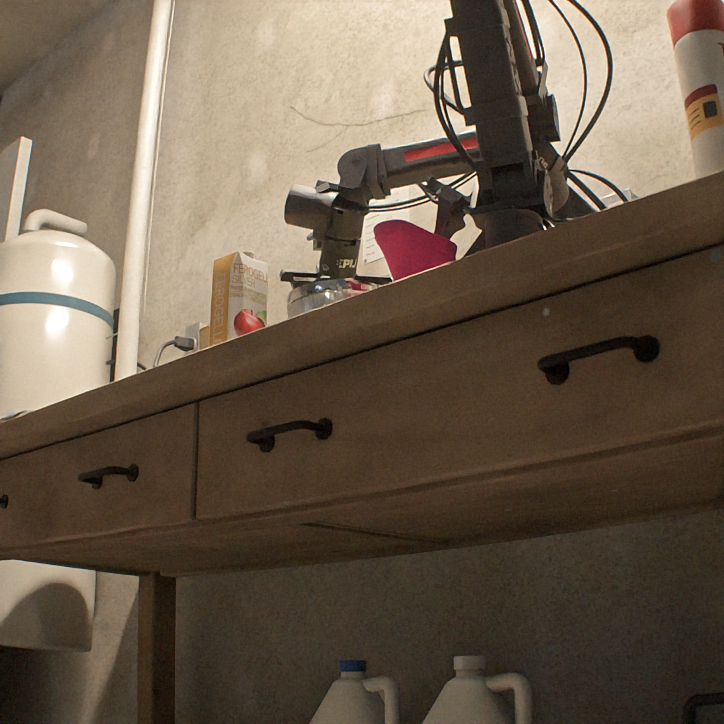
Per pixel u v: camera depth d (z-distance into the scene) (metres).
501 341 0.987
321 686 1.863
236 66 2.568
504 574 1.641
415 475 1.024
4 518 1.631
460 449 0.991
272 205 2.311
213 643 2.108
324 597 1.913
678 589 1.415
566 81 1.787
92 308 2.417
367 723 1.326
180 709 2.137
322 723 1.370
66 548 1.536
